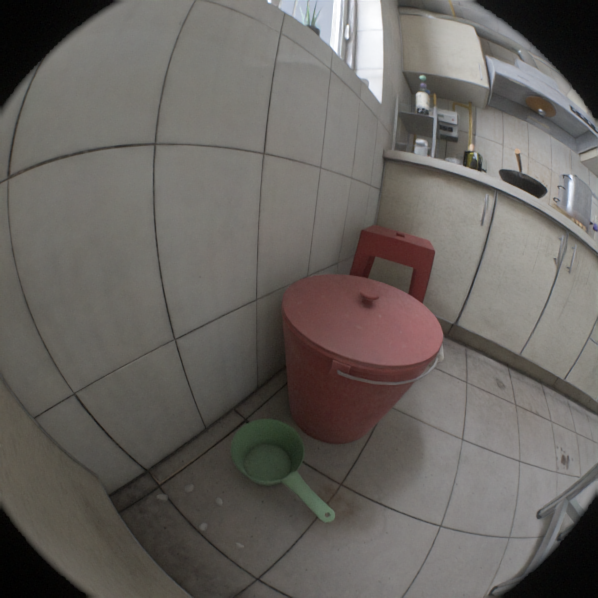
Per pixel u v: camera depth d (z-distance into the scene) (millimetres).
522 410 508
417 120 694
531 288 574
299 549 254
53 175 99
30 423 105
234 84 213
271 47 200
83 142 111
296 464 391
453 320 878
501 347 782
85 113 89
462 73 422
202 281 347
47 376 151
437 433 505
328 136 449
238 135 276
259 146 318
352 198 683
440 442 476
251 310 483
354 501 356
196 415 445
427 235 831
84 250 173
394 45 463
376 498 358
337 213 637
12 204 63
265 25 153
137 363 286
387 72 529
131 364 277
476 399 605
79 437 198
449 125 773
